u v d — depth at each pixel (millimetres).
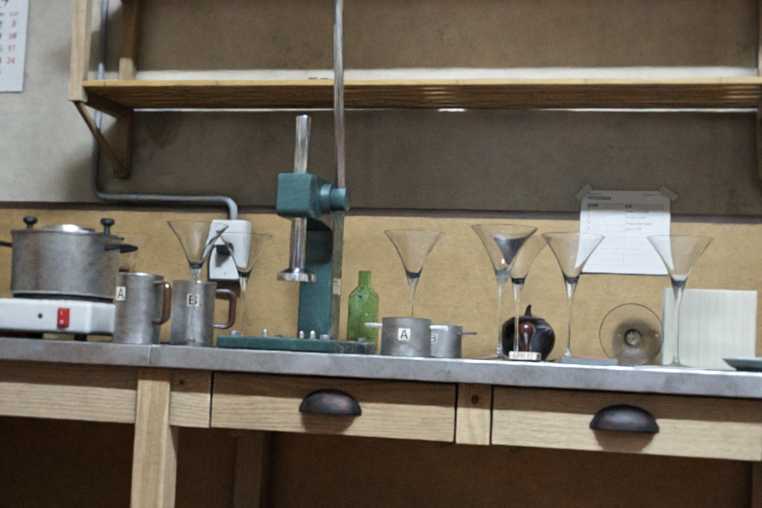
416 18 2667
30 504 2780
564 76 2586
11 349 2179
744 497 2441
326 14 2714
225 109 2749
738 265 2477
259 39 2744
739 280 2475
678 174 2518
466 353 2586
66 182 2822
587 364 1999
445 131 2633
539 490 2531
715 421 1931
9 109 2869
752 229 2477
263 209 2710
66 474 2766
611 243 2534
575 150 2569
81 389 2174
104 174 2802
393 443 2606
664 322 2285
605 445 1966
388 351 2104
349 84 2427
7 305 2320
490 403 2013
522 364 1977
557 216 2566
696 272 2495
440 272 2612
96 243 2398
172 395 2135
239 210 2723
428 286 2615
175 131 2772
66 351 2156
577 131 2571
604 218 2541
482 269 2592
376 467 2610
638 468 2490
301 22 2725
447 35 2649
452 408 2025
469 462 2567
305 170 2211
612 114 2557
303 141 2213
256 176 2721
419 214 2631
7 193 2853
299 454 2650
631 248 2524
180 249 2747
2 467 2802
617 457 2501
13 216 2845
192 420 2124
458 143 2625
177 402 2132
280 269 2691
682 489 2468
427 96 2500
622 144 2548
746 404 1923
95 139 2674
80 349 2150
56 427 2780
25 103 2861
